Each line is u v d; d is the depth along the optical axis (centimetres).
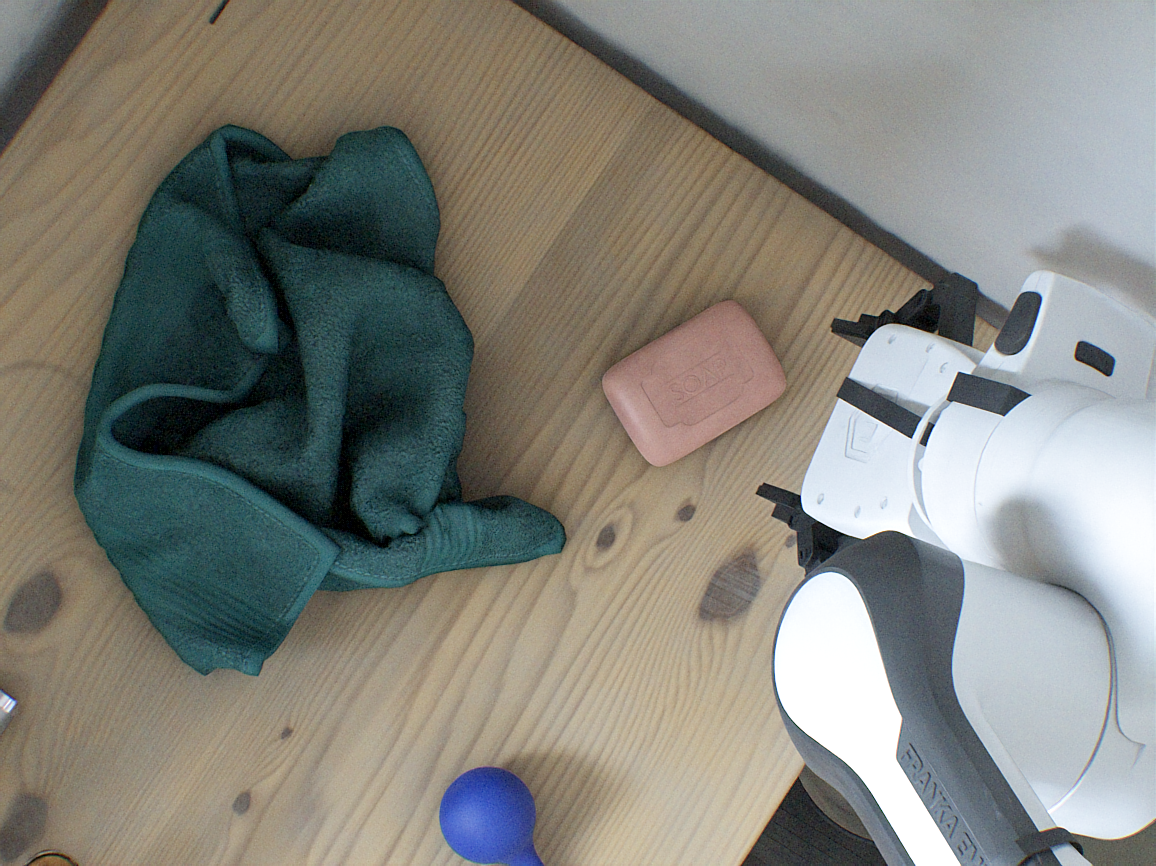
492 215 155.3
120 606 151.5
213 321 152.6
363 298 148.1
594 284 155.5
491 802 147.2
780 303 156.3
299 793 151.4
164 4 154.9
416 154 151.1
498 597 153.3
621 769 153.0
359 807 151.6
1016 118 128.2
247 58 155.0
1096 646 109.9
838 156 151.1
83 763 150.5
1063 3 112.3
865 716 105.7
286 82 155.0
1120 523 107.6
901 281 157.0
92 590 151.5
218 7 155.1
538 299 155.1
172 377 152.1
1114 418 111.3
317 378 146.8
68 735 150.6
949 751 102.0
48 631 151.1
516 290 155.0
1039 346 119.3
